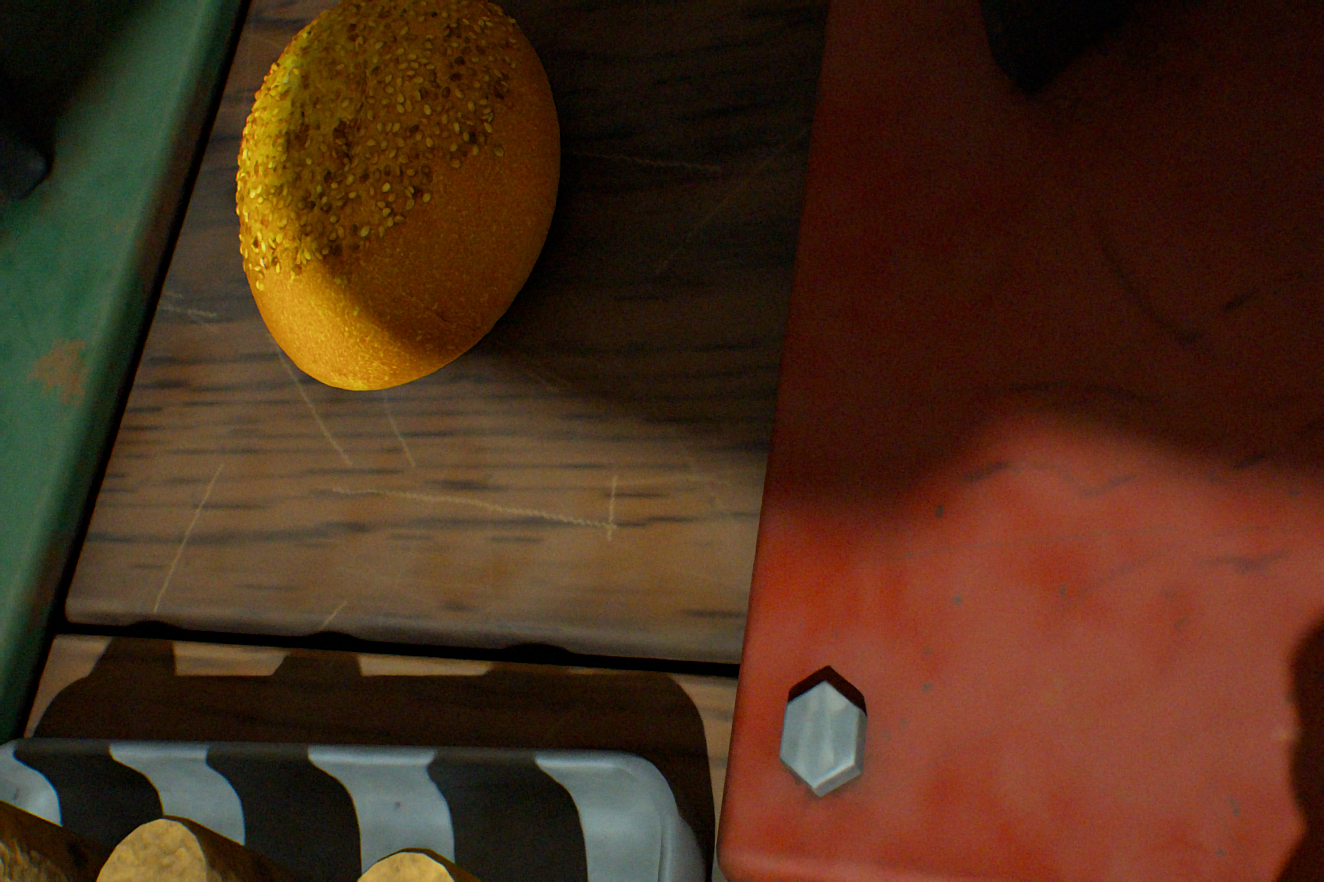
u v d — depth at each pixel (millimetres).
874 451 228
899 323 235
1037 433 218
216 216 332
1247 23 231
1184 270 219
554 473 266
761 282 265
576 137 297
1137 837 190
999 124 242
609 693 244
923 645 212
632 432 263
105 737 284
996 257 233
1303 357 207
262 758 244
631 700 242
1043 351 223
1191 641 197
